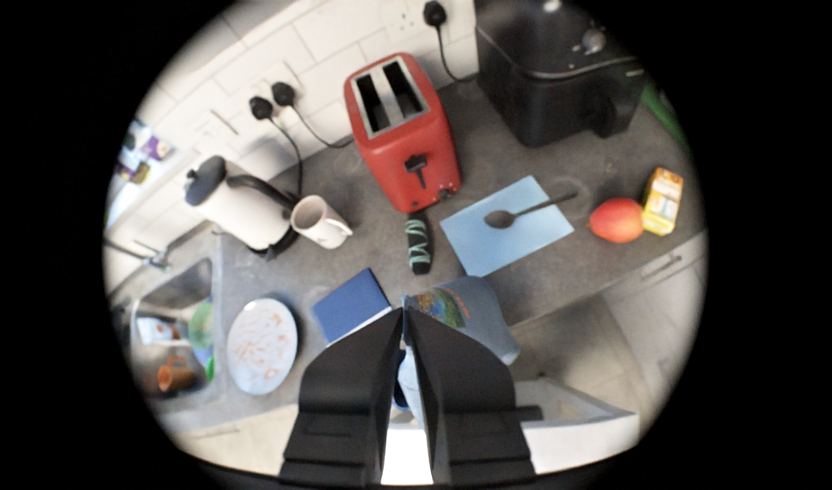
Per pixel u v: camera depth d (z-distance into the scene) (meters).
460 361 0.074
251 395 0.519
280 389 0.505
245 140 0.628
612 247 0.417
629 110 0.359
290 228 0.615
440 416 0.066
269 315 0.564
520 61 0.373
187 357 0.830
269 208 0.557
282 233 0.602
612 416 0.368
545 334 1.183
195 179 0.471
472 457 0.053
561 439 0.362
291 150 0.702
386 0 0.464
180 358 0.778
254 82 0.512
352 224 0.597
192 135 0.553
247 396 0.521
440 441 0.068
